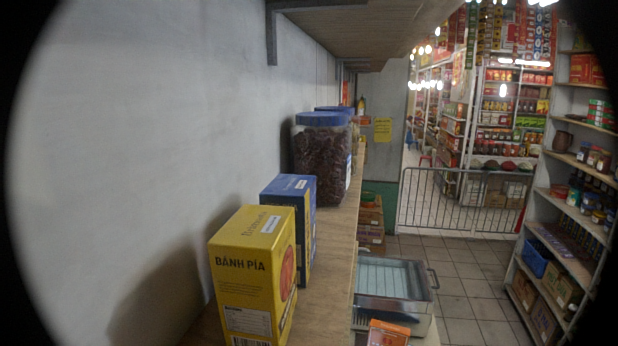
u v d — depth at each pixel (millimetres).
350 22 620
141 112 220
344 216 576
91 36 165
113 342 194
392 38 816
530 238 2326
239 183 413
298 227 339
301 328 304
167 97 250
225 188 372
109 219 195
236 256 226
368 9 508
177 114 267
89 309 175
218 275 237
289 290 287
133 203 218
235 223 261
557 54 1811
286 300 274
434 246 3376
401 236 3625
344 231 516
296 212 333
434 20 639
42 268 141
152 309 242
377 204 3011
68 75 153
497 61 4671
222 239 233
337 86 1535
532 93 4694
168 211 263
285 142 631
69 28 147
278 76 555
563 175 2093
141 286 228
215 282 240
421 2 448
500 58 4327
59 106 150
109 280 194
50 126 145
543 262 1960
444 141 5102
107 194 192
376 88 3113
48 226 147
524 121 4881
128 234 214
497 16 2637
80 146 168
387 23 621
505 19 4997
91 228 179
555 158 2070
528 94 4707
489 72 4791
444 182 5002
